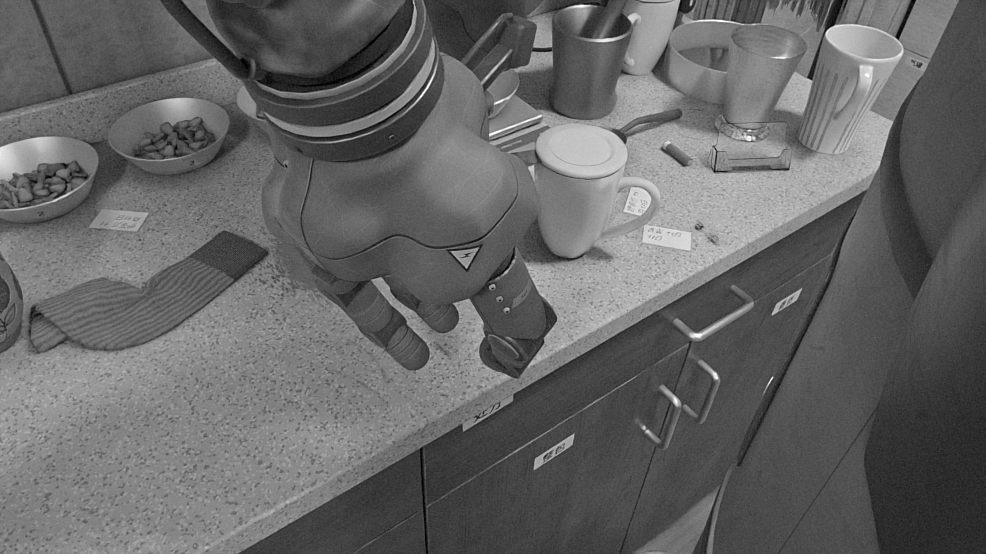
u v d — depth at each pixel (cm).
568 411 78.9
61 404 59.6
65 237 74.1
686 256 75.8
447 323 55.7
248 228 76.3
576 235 71.1
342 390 61.8
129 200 78.8
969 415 13.9
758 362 110.5
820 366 26.3
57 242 73.6
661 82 102.0
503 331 43.4
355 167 32.6
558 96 94.2
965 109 18.8
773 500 29.4
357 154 31.3
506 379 63.5
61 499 53.7
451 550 81.7
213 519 53.0
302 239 35.3
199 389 61.2
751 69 85.1
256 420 59.3
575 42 86.8
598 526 110.0
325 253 35.0
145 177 81.8
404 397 61.5
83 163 80.7
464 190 33.3
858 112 86.0
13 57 77.4
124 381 61.5
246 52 27.8
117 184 80.7
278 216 39.2
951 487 15.1
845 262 26.3
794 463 27.6
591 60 88.0
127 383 61.4
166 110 87.5
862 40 87.2
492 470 76.0
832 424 24.6
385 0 28.1
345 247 34.6
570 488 93.1
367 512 65.3
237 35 27.4
